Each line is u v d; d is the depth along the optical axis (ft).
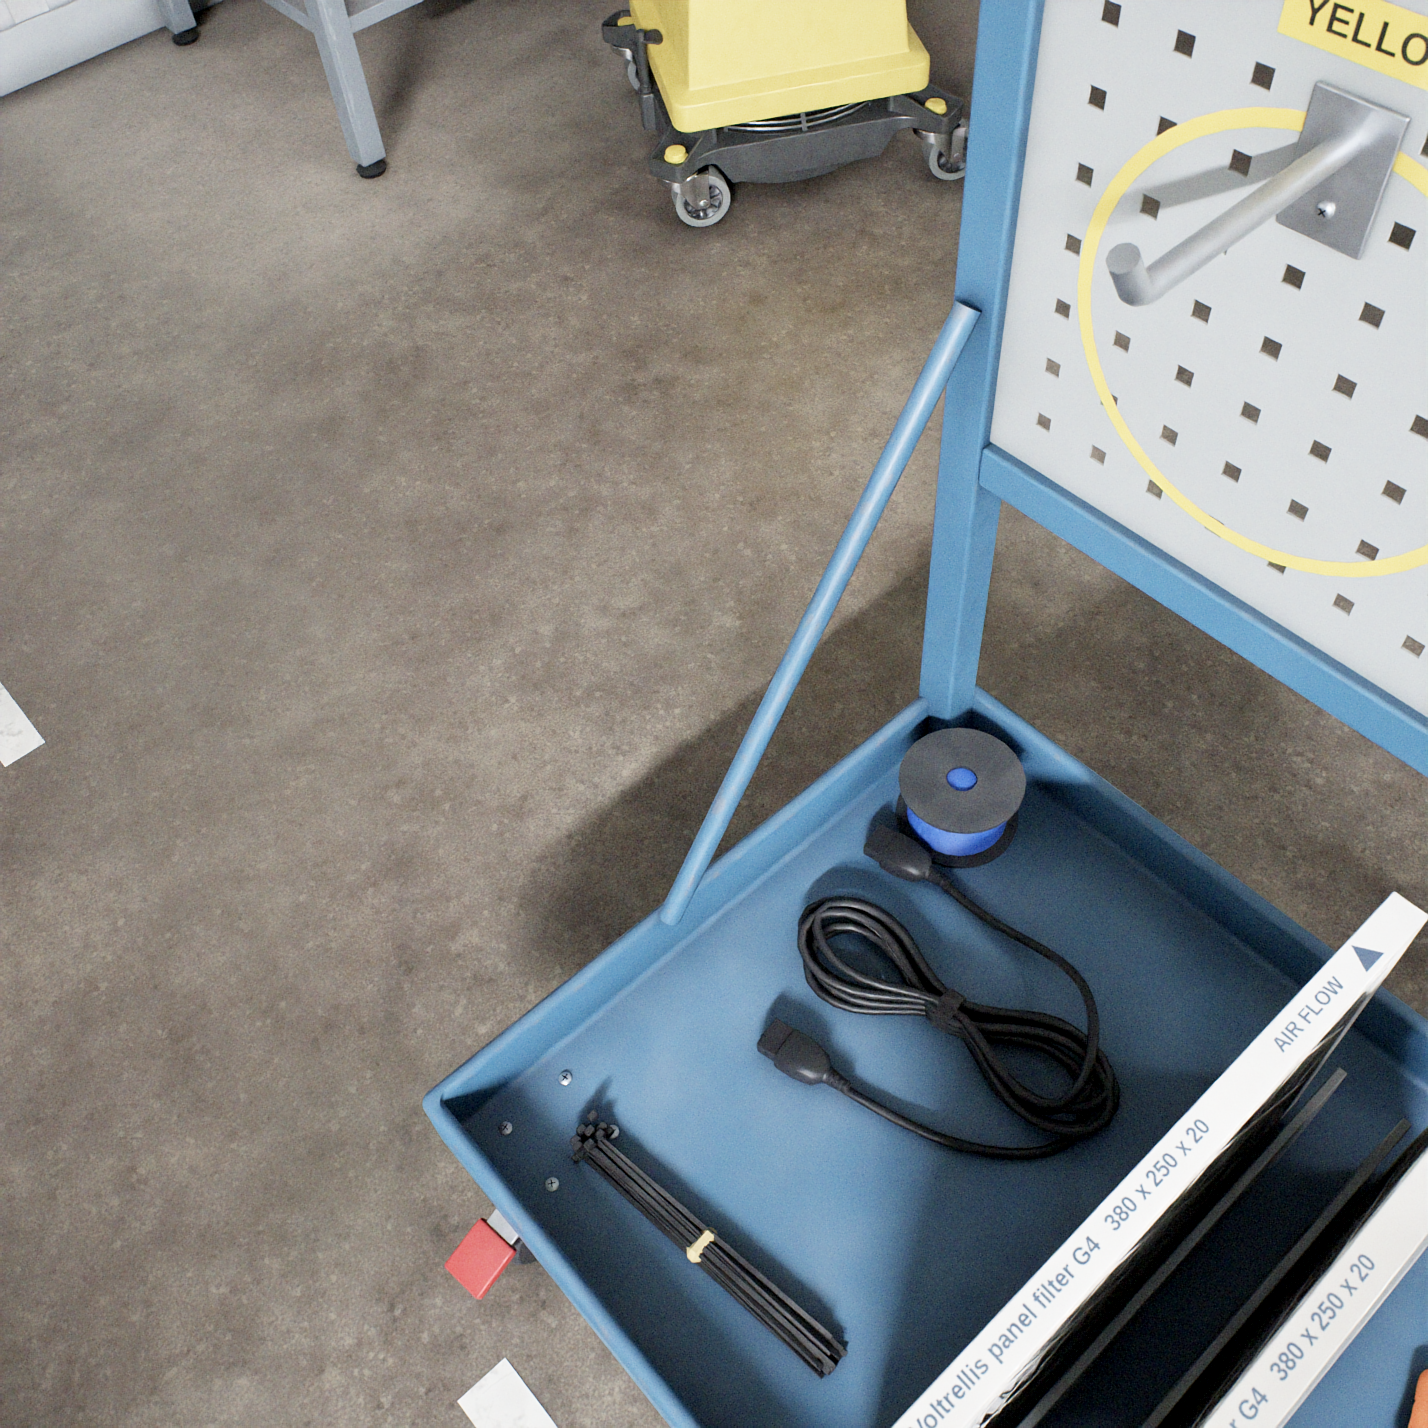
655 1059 3.081
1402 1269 2.454
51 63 6.650
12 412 5.201
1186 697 4.087
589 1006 3.114
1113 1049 3.028
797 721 4.124
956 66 6.227
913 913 3.256
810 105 5.376
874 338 5.144
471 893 3.844
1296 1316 1.935
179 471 4.948
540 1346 3.133
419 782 4.078
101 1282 3.278
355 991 3.688
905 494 4.655
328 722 4.232
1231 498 2.310
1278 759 3.939
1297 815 3.827
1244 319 2.083
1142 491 2.462
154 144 6.258
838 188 5.725
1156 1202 2.038
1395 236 5.310
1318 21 1.737
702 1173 2.924
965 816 3.212
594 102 6.237
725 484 4.737
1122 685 4.127
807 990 3.156
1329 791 3.866
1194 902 3.208
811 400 4.963
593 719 4.175
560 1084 3.060
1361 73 1.735
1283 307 2.019
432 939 3.766
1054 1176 2.874
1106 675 4.153
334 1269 3.262
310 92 6.442
